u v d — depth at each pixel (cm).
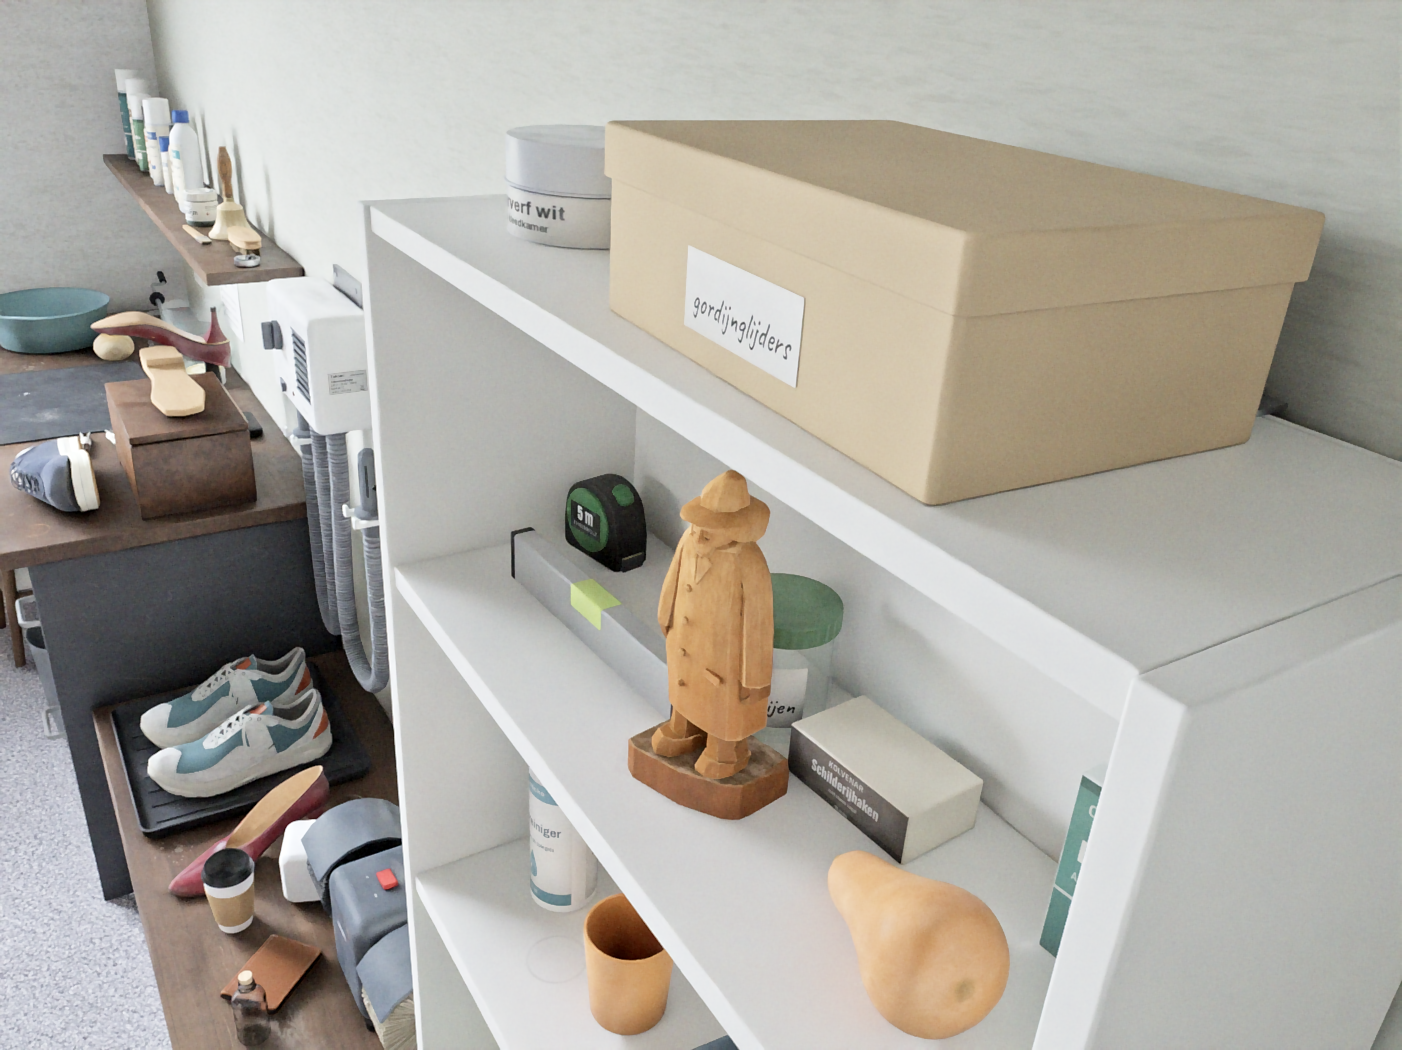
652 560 93.2
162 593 198.2
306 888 159.0
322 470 182.9
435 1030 113.4
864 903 54.2
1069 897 55.3
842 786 65.1
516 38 106.6
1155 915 31.5
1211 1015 37.2
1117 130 53.6
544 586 84.5
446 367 85.3
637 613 85.3
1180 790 29.1
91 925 211.1
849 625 76.0
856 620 75.2
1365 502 40.2
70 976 200.5
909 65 64.3
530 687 75.8
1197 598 33.0
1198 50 49.5
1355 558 36.0
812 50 71.1
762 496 82.1
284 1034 141.2
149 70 284.3
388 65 138.1
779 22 73.4
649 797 66.4
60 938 207.9
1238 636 31.3
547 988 93.1
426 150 132.5
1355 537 37.5
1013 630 32.8
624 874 61.2
